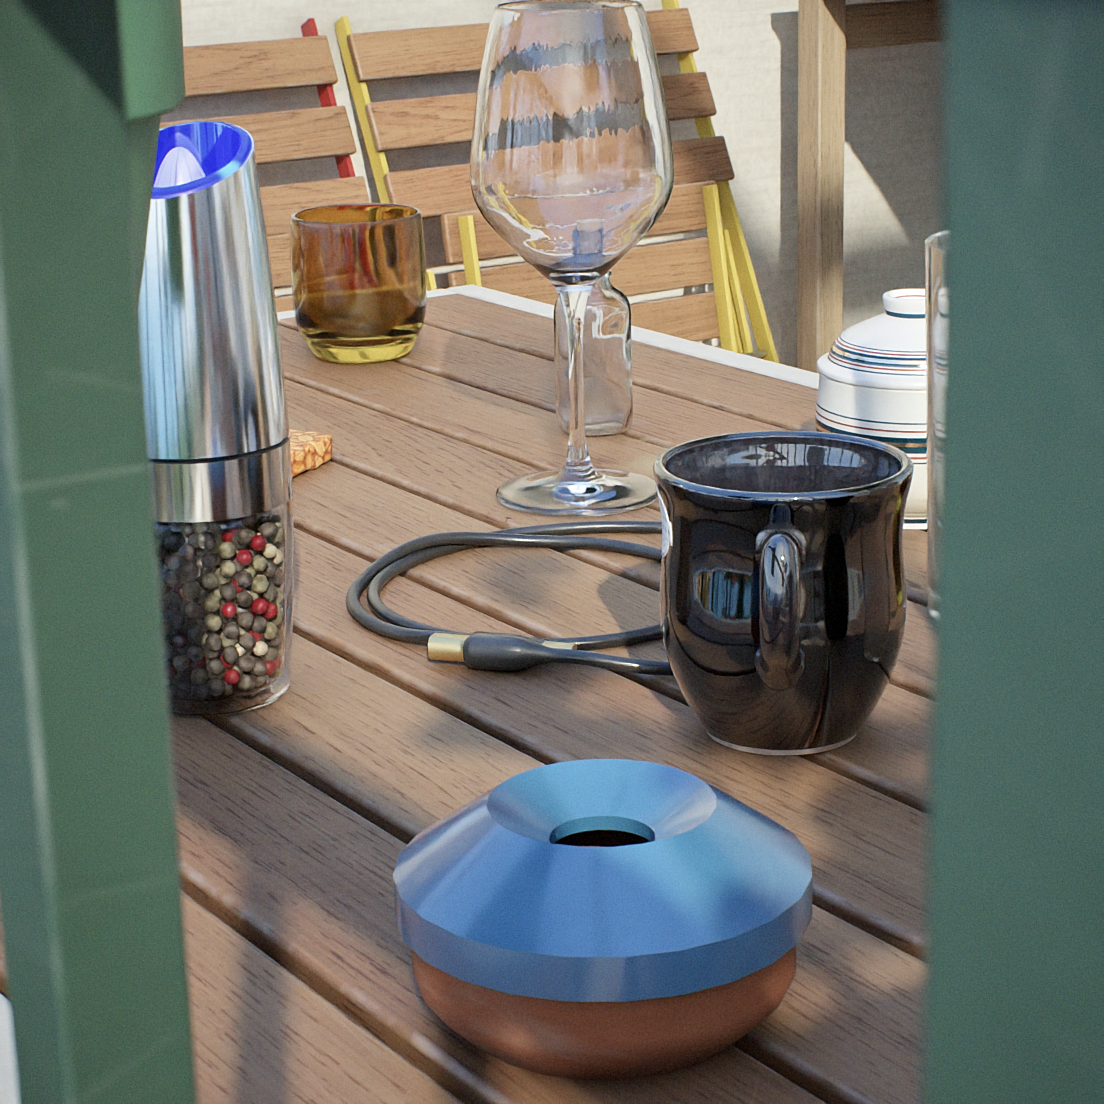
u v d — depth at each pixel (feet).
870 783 2.674
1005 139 0.299
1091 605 0.302
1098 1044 0.315
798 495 2.588
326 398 4.468
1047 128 0.293
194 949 2.294
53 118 0.587
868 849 2.480
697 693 2.722
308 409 4.388
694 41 9.163
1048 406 0.302
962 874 0.331
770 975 2.049
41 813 0.628
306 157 8.228
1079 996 0.316
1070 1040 0.319
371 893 2.406
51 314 0.598
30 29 0.579
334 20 8.506
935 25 9.527
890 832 2.520
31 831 0.634
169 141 2.849
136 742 0.638
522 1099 2.012
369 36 8.445
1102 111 0.286
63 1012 0.644
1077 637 0.305
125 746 0.636
